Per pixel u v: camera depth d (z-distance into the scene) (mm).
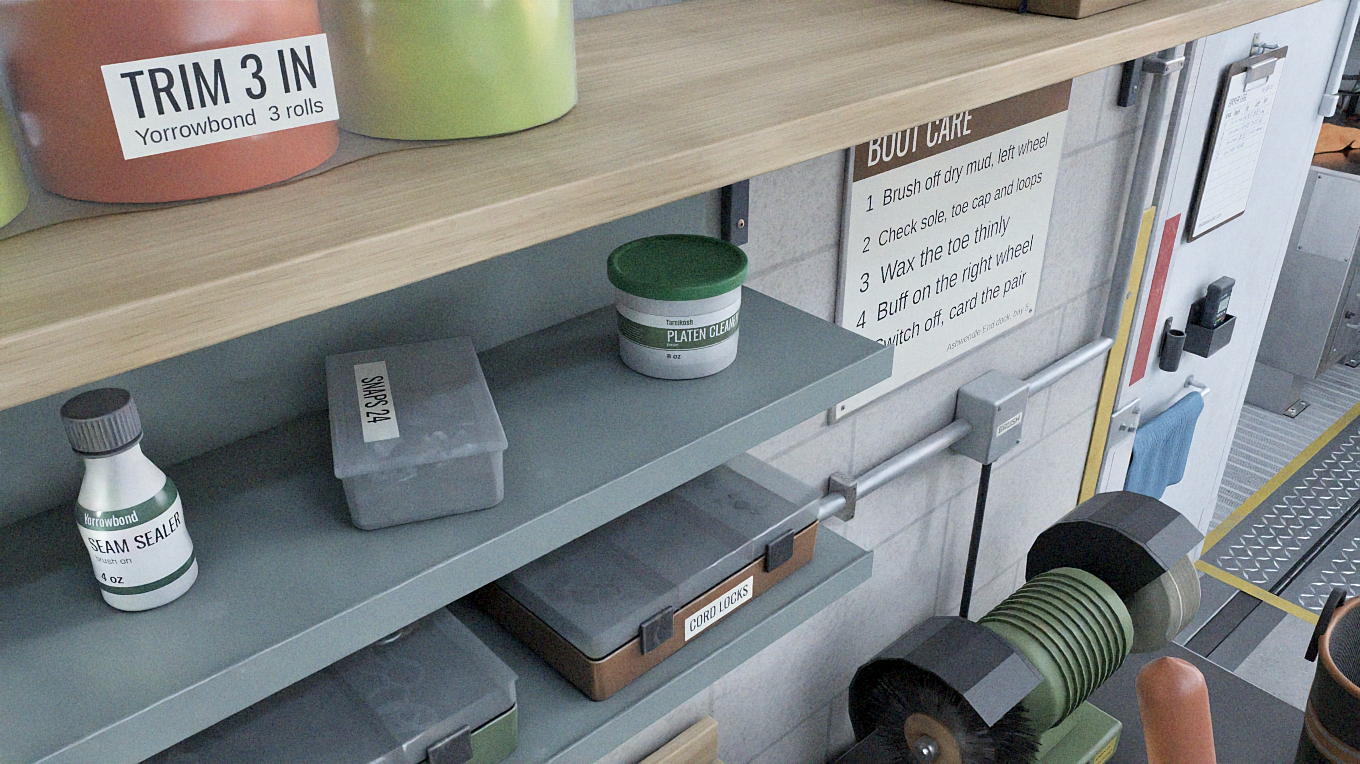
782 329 787
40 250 372
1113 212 1366
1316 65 2099
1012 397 1247
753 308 818
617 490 616
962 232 1135
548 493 609
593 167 446
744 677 1174
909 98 556
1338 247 3179
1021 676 1107
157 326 341
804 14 730
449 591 557
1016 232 1211
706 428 668
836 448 1133
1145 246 1458
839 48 637
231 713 494
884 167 1005
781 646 1203
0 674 488
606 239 802
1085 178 1285
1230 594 2725
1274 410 3495
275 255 366
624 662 710
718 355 722
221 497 608
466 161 454
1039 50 628
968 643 1129
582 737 682
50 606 528
